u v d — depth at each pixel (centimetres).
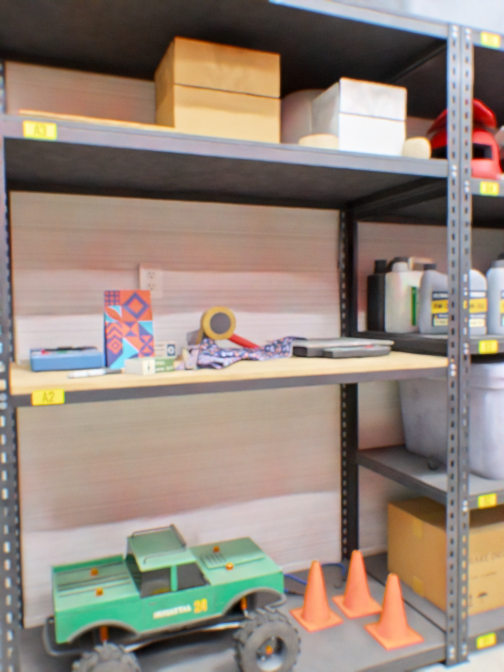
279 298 204.2
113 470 184.3
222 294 196.0
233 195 191.9
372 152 161.1
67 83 174.2
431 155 182.3
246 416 201.2
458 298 158.2
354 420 211.7
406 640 163.4
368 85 158.8
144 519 188.9
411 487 181.8
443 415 192.4
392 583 165.5
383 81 184.9
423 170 152.5
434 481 175.9
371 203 194.7
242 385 135.2
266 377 137.6
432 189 168.2
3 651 117.1
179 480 192.9
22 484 174.0
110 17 146.5
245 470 201.9
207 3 140.4
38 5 140.2
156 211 186.2
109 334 149.5
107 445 183.3
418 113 218.9
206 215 192.7
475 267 237.8
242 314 199.1
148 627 144.6
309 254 208.1
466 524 162.7
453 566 161.5
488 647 171.6
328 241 210.9
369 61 175.1
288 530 209.4
